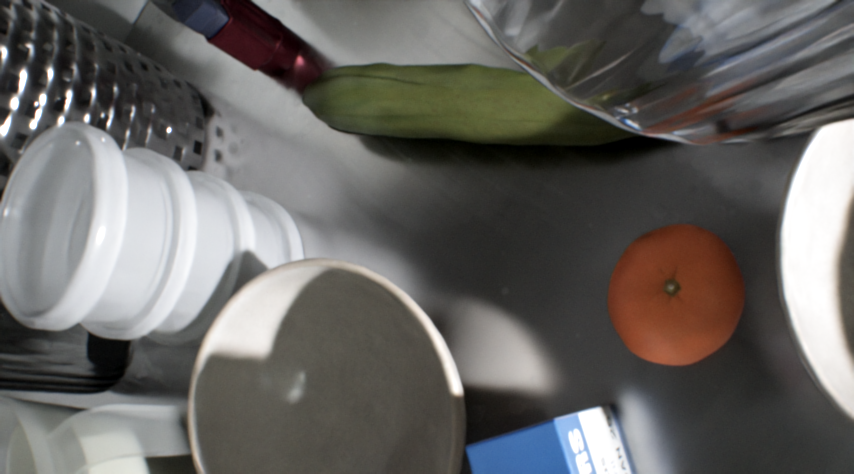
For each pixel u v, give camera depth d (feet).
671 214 0.843
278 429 0.947
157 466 0.971
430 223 0.996
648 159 0.872
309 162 1.123
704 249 0.710
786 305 0.581
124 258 1.291
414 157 1.034
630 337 0.739
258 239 1.136
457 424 0.704
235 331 0.909
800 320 0.600
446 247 0.976
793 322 0.574
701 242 0.716
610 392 0.827
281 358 0.957
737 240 0.796
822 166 0.638
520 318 0.903
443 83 0.900
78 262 1.366
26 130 0.877
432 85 0.909
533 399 0.869
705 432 0.761
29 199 0.956
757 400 0.741
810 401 0.710
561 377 0.860
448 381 0.719
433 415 0.867
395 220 1.023
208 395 0.898
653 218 0.853
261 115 1.199
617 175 0.887
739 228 0.798
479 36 1.032
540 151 0.945
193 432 0.865
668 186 0.852
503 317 0.914
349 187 1.075
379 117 0.945
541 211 0.924
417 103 0.913
